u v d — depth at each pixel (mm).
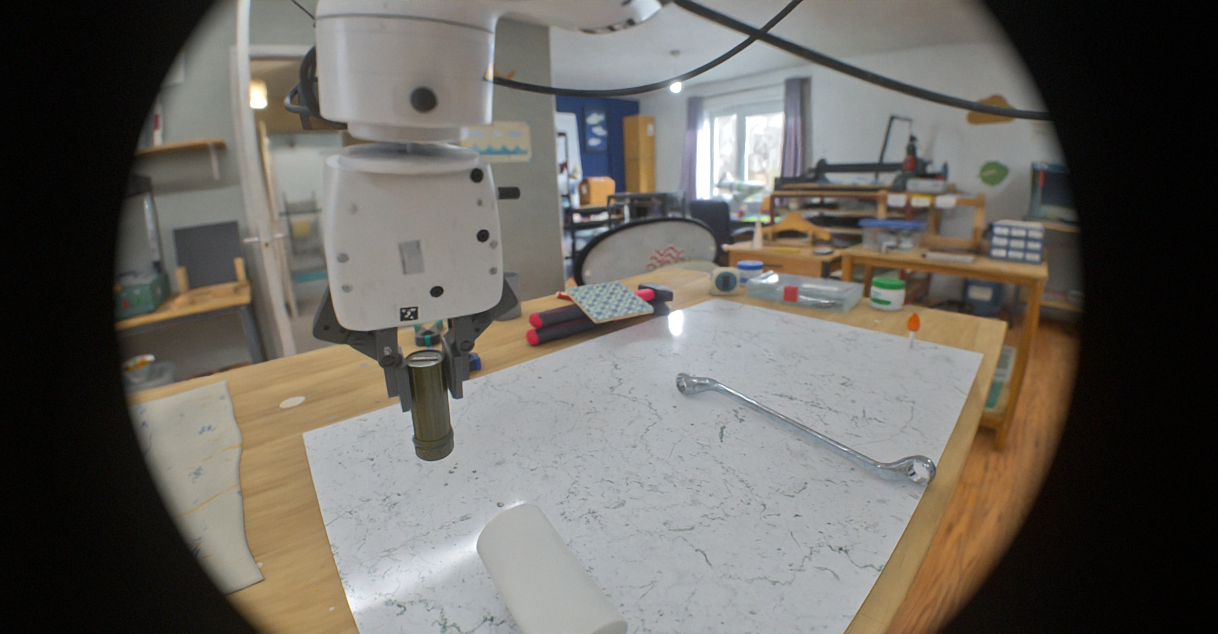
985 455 1549
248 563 286
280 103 4318
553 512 360
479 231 245
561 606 216
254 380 640
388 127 192
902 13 2700
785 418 451
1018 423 1717
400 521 349
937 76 3377
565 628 206
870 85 3848
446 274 245
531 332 750
